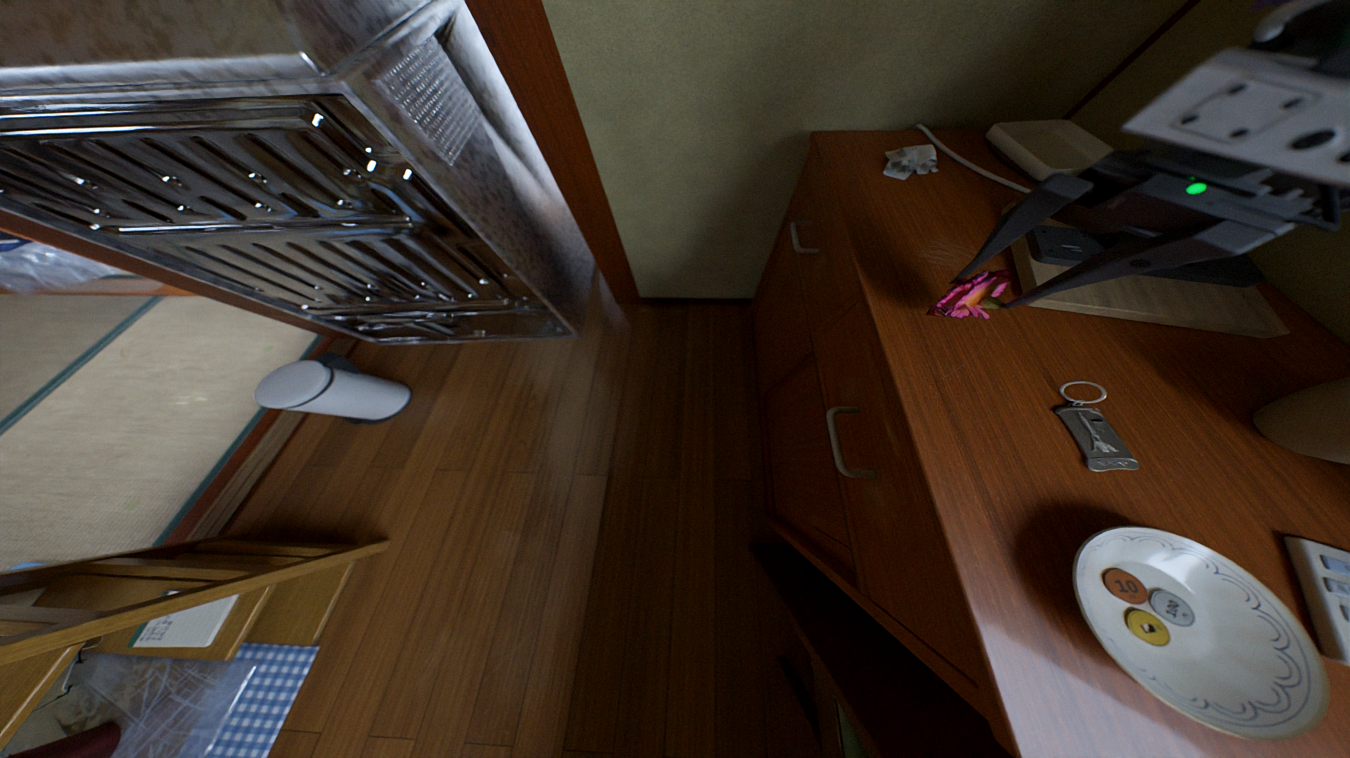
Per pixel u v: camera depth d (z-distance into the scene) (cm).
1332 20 12.0
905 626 27.5
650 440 96.1
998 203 41.4
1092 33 43.2
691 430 97.4
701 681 68.5
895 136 51.0
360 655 72.1
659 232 84.3
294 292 78.8
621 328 118.3
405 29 44.4
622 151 62.1
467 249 66.2
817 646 36.8
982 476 24.2
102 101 36.6
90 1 31.0
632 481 90.1
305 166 45.8
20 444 100.6
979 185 43.6
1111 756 16.9
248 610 58.1
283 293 78.6
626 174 67.2
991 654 19.0
